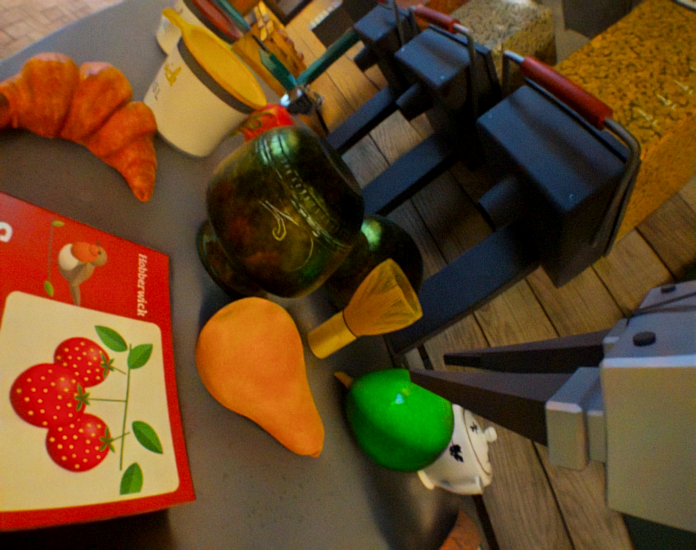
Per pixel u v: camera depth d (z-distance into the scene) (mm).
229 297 234
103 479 74
